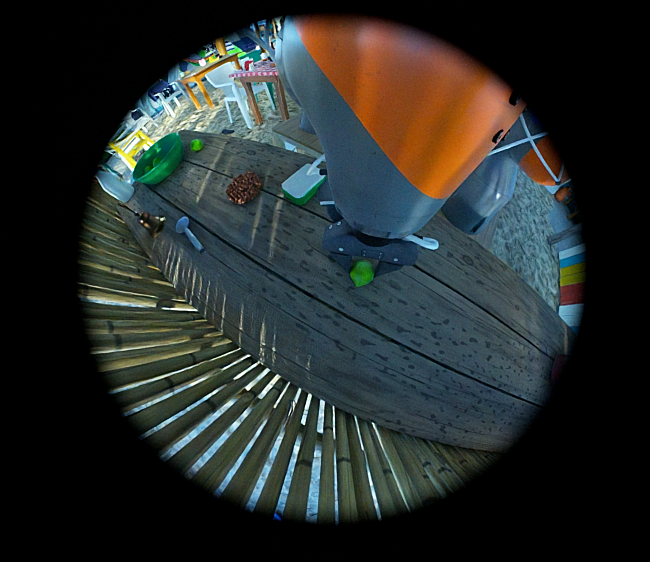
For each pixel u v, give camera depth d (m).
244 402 0.166
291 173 0.380
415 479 0.126
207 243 0.333
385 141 0.057
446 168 0.060
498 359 0.265
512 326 0.283
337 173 0.096
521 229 1.388
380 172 0.074
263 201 0.359
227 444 0.096
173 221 0.351
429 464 0.161
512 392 0.239
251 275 0.315
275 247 0.330
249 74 0.986
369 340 0.286
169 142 0.402
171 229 0.345
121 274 0.191
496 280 0.313
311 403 0.260
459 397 0.249
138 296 0.188
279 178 0.376
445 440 0.223
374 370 0.272
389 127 0.050
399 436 0.240
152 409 0.076
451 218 0.498
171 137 0.388
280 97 1.258
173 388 0.120
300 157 0.395
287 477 0.802
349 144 0.068
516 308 0.294
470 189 0.398
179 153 0.387
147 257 0.332
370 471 0.135
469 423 0.229
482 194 0.370
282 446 0.136
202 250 0.320
